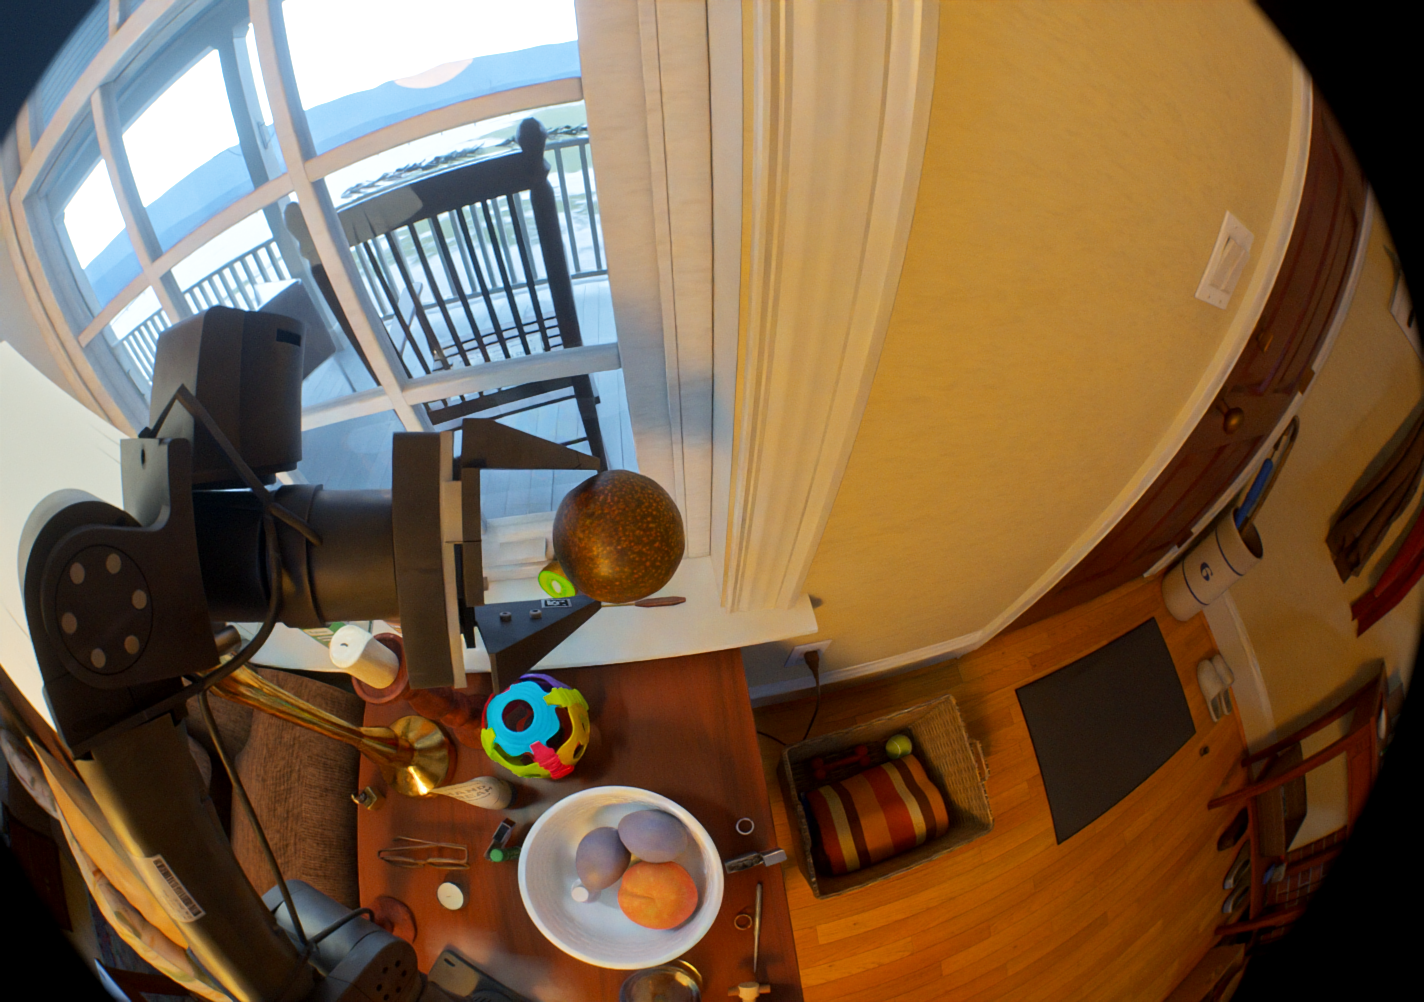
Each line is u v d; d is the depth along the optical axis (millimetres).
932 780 853
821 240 216
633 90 211
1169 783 658
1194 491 647
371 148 205
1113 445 424
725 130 205
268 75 130
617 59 194
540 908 332
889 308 246
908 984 544
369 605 149
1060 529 587
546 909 338
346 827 433
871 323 254
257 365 117
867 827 726
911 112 153
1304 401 435
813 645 750
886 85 147
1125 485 520
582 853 380
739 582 509
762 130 169
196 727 333
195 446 95
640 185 263
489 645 173
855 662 924
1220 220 164
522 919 360
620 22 174
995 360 305
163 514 80
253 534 123
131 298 194
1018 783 835
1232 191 133
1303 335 256
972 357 302
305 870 331
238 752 394
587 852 379
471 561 157
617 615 577
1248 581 746
